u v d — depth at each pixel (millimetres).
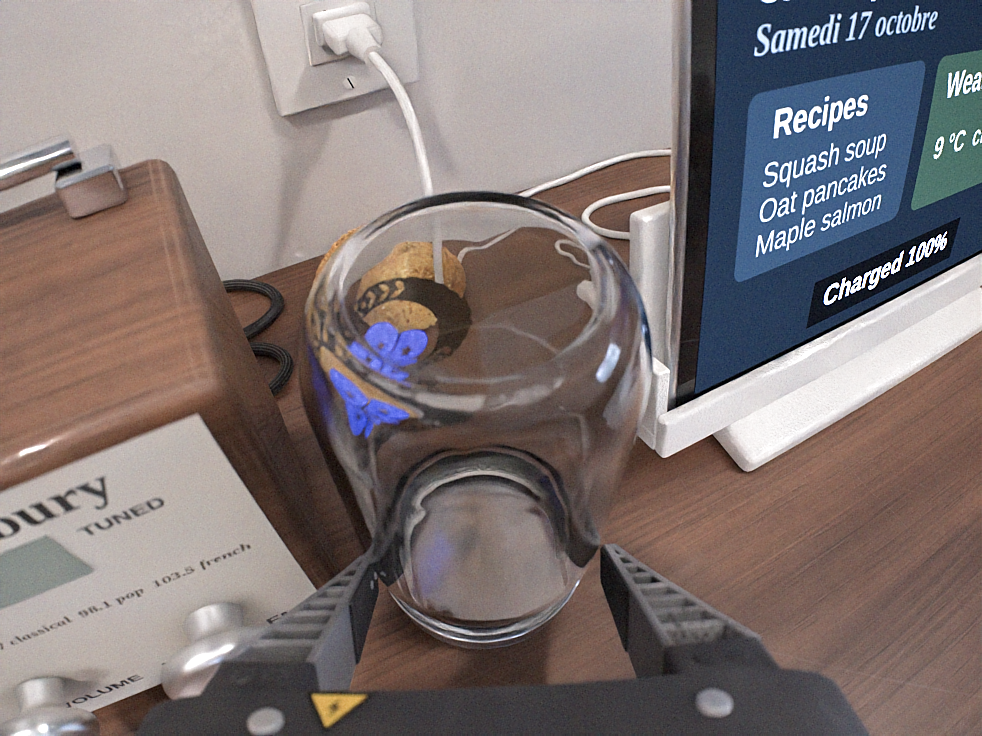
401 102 211
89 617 144
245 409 126
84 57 216
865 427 263
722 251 201
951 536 229
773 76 172
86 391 111
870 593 217
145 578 144
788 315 236
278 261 334
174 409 112
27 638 138
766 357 244
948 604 212
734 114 173
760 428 250
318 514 228
